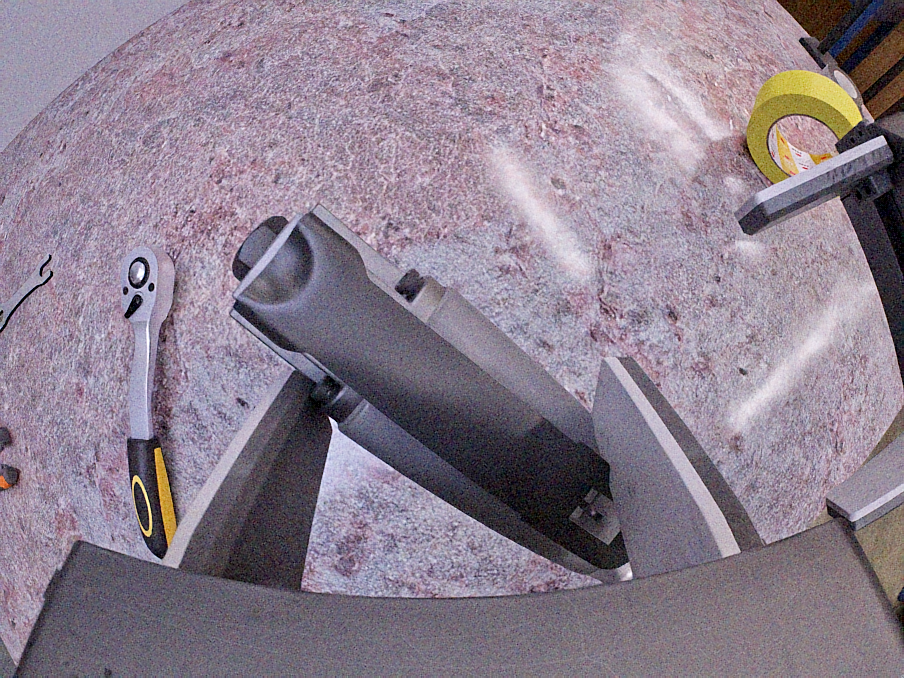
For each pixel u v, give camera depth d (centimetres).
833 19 74.5
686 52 35.0
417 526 27.2
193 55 34.8
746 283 30.3
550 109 32.9
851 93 33.7
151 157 32.3
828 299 30.2
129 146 32.7
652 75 34.1
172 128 32.9
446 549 26.9
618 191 31.5
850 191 9.2
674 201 31.5
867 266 31.0
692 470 5.5
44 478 26.8
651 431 6.6
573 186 31.5
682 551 5.1
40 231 31.3
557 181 31.6
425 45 34.2
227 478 5.9
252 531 5.5
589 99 33.2
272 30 35.0
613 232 30.9
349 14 35.2
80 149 33.0
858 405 28.4
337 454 28.0
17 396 28.1
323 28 34.8
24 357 28.8
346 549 26.8
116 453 27.6
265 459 6.5
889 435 98.4
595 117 32.8
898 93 67.2
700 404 28.6
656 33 35.4
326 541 26.9
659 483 6.2
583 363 29.2
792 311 30.0
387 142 32.1
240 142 32.3
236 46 34.7
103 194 31.8
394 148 32.0
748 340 29.5
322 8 35.5
